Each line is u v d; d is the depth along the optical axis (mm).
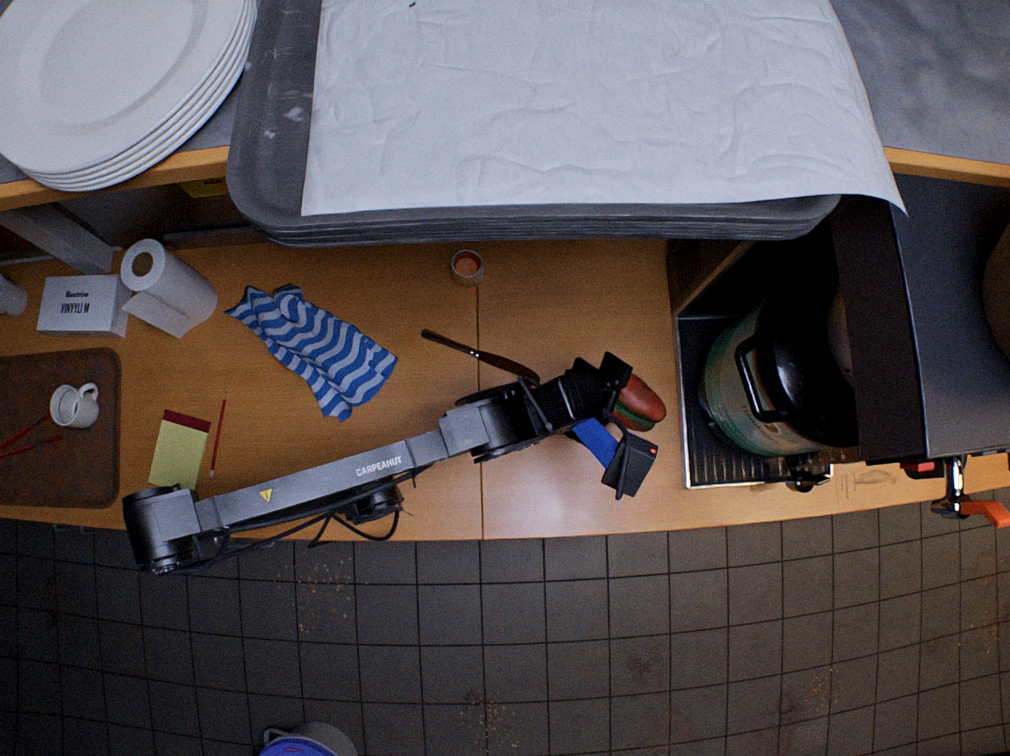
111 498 1071
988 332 440
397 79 419
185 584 1885
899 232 455
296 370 1109
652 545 1947
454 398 1143
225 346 1154
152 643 1837
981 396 429
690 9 437
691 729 1824
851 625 1893
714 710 1837
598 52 427
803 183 393
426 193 393
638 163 406
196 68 410
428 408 1139
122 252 1189
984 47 499
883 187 399
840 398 777
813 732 1815
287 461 1114
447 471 1117
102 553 1892
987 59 496
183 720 1785
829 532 1959
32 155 396
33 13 428
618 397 833
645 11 437
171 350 1150
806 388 784
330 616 1883
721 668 1867
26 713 1756
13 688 1772
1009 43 502
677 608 1908
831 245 803
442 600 1903
